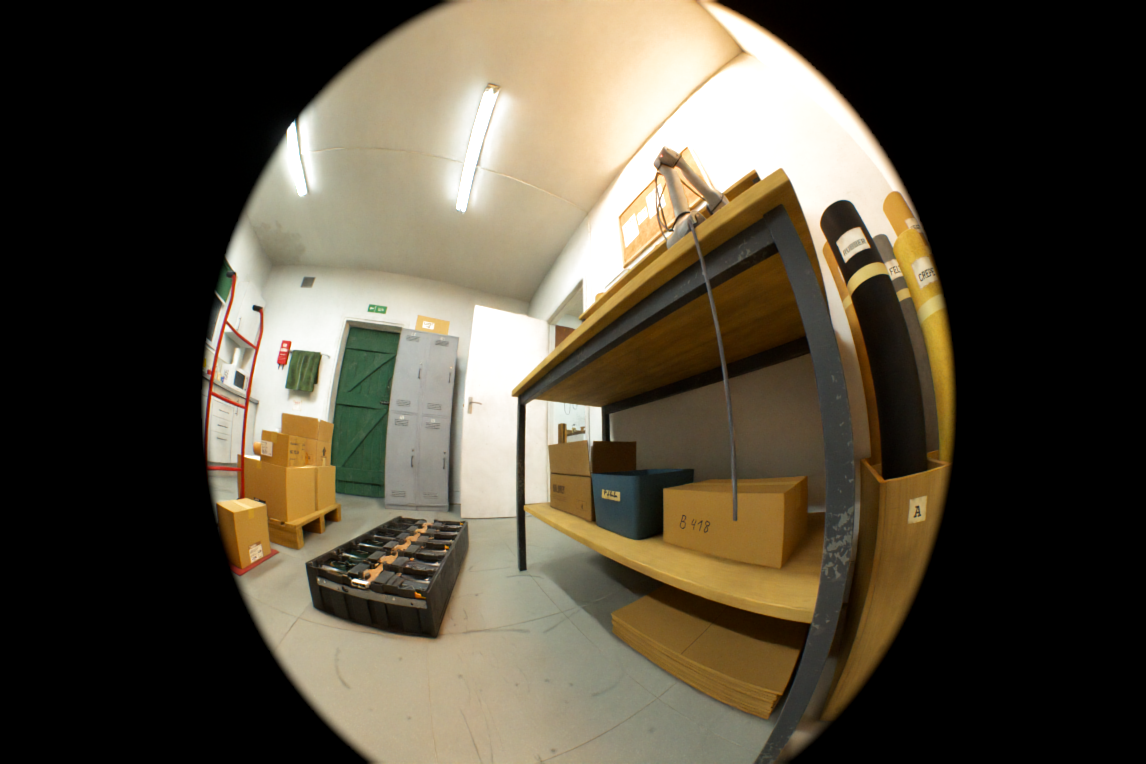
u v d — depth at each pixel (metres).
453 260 2.677
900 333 0.171
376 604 0.475
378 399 2.502
